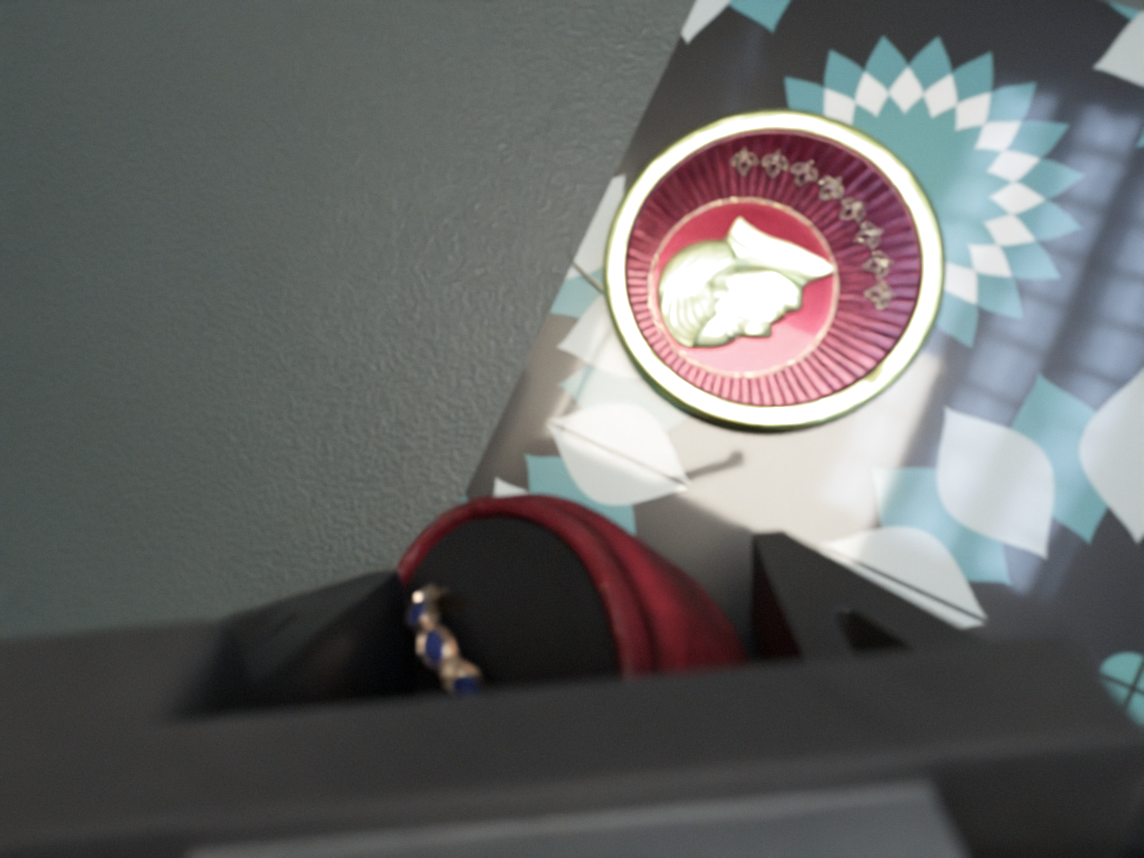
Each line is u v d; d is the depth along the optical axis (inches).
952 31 5.34
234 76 6.33
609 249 5.31
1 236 6.51
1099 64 5.14
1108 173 5.04
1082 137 5.10
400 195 5.93
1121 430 4.82
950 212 5.17
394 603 3.73
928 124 5.28
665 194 5.35
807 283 5.10
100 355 6.18
